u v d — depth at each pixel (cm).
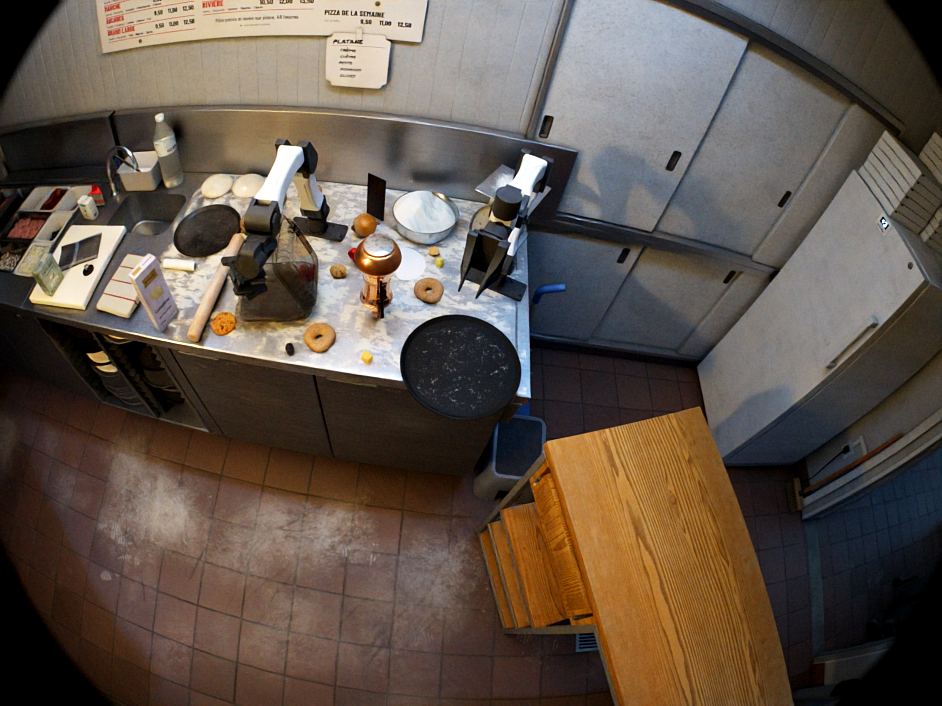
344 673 142.7
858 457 180.6
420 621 162.3
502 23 120.5
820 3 91.5
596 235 184.3
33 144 133.3
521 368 133.5
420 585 171.7
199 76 130.2
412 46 127.8
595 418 232.0
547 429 224.2
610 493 106.4
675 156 153.5
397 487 195.3
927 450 135.1
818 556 197.0
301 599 158.0
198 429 176.9
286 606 154.7
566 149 151.8
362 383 132.2
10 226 128.3
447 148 154.3
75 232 128.6
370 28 121.2
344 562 171.4
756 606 90.8
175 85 131.5
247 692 127.0
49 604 114.6
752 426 193.0
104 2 94.4
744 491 218.5
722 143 146.7
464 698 144.3
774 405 179.6
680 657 82.3
